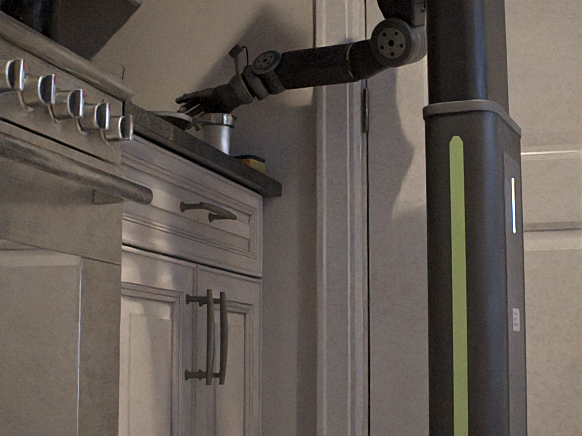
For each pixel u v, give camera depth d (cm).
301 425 213.8
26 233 124.8
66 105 132.0
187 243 180.8
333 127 218.4
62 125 135.5
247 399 206.7
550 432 198.3
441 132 148.5
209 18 233.2
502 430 141.7
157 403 166.2
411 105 215.8
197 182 185.6
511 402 146.1
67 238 134.2
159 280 169.3
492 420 140.9
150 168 168.3
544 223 204.1
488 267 143.8
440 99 150.6
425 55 201.9
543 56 208.7
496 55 157.8
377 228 214.4
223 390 193.6
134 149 162.8
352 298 212.6
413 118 215.2
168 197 173.8
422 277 210.1
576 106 205.3
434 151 148.8
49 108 132.2
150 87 235.4
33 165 115.3
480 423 140.8
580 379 197.9
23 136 125.0
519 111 208.8
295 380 215.6
